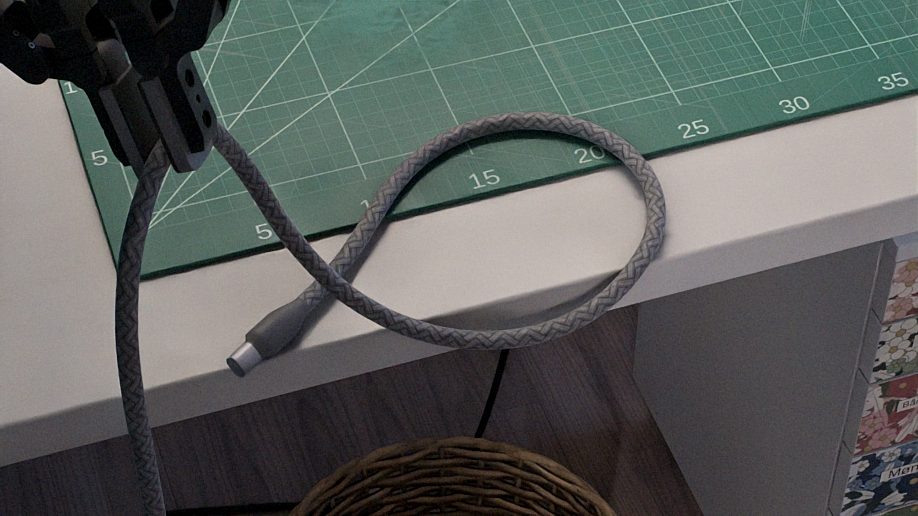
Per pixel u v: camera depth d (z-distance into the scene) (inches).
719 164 36.83
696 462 77.36
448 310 34.48
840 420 62.93
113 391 33.29
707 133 37.19
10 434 32.97
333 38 38.92
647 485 82.01
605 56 38.59
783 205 36.14
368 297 33.49
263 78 38.16
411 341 34.59
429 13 39.37
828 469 64.82
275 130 37.23
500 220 35.88
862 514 65.40
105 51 28.00
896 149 37.09
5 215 35.94
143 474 30.15
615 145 36.58
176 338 34.05
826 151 37.06
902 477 64.62
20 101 37.90
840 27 39.16
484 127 36.91
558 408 84.64
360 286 34.84
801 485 67.42
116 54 28.18
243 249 35.25
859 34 39.02
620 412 84.50
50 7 27.14
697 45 38.80
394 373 85.88
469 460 69.16
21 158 36.90
